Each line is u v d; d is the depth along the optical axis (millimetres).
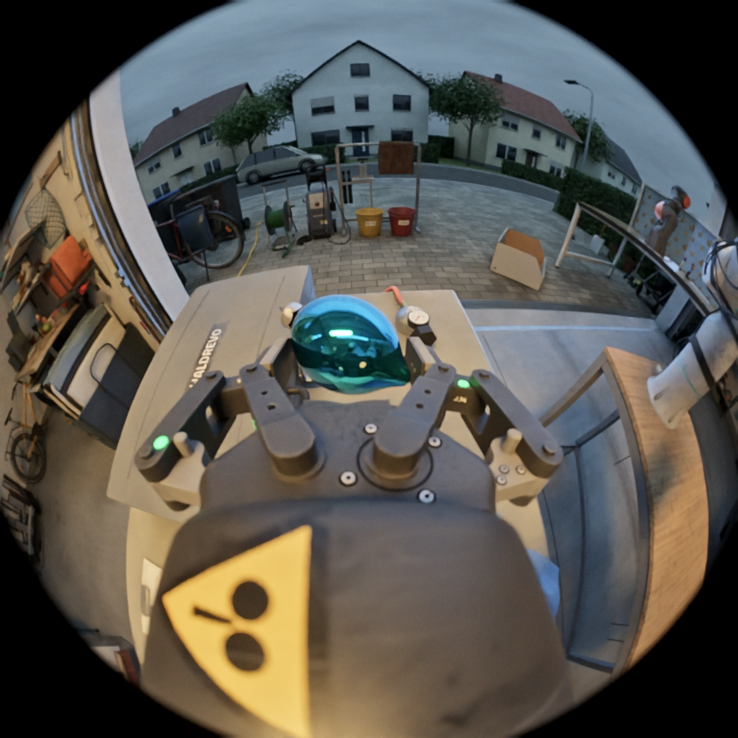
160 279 968
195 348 321
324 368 119
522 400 1133
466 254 2149
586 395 1115
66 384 546
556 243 2672
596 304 1715
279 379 118
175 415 67
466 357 418
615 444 895
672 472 200
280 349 120
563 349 1347
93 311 758
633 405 315
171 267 1049
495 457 69
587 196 3134
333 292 1752
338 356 115
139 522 226
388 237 2402
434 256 2099
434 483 54
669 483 190
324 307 121
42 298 560
